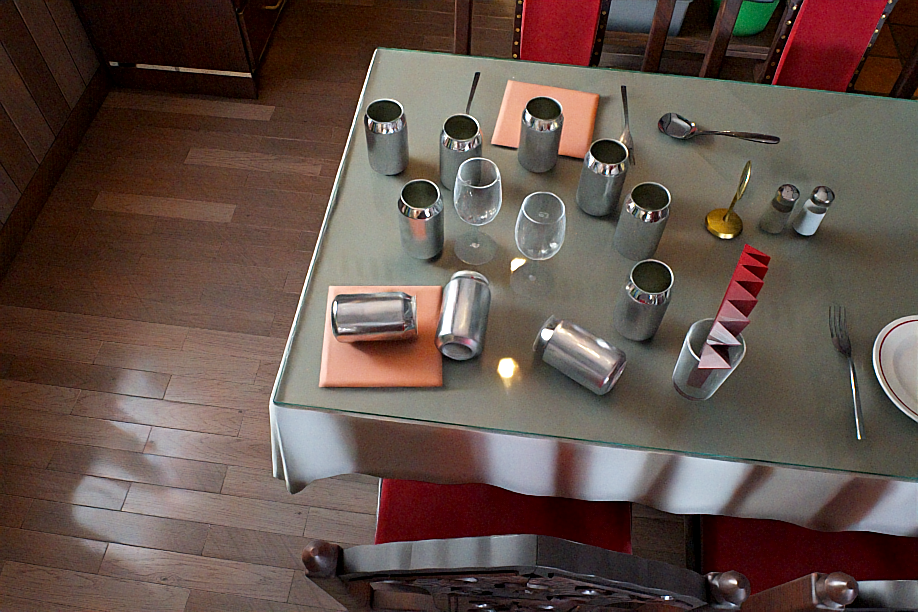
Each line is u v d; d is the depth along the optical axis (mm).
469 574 651
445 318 994
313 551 708
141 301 1974
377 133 1130
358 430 1008
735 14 1427
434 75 1360
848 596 695
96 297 1980
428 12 2672
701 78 1361
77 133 2276
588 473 1027
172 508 1669
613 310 1082
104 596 1561
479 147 1125
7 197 1995
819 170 1242
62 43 2152
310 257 2060
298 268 2039
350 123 2353
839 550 1166
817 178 1232
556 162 1219
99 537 1630
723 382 1019
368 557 714
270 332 1926
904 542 1173
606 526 1185
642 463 984
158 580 1582
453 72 1365
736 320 843
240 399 1820
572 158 1249
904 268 1131
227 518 1658
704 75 1536
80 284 2002
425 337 1045
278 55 2533
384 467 1089
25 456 1731
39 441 1752
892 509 1007
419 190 1083
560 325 981
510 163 1241
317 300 1086
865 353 1047
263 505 1676
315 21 2637
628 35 2176
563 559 617
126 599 1559
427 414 988
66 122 2218
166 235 2098
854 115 1318
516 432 973
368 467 1100
